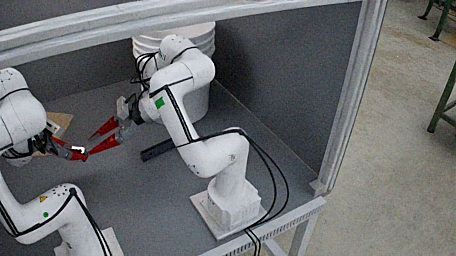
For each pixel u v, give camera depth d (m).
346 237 1.853
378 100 2.984
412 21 4.835
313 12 0.960
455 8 5.606
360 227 1.907
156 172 1.154
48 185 1.078
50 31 0.419
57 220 0.664
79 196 0.706
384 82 3.251
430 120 2.783
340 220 1.947
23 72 1.325
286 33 1.094
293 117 1.199
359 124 2.687
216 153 0.809
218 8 0.545
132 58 1.569
